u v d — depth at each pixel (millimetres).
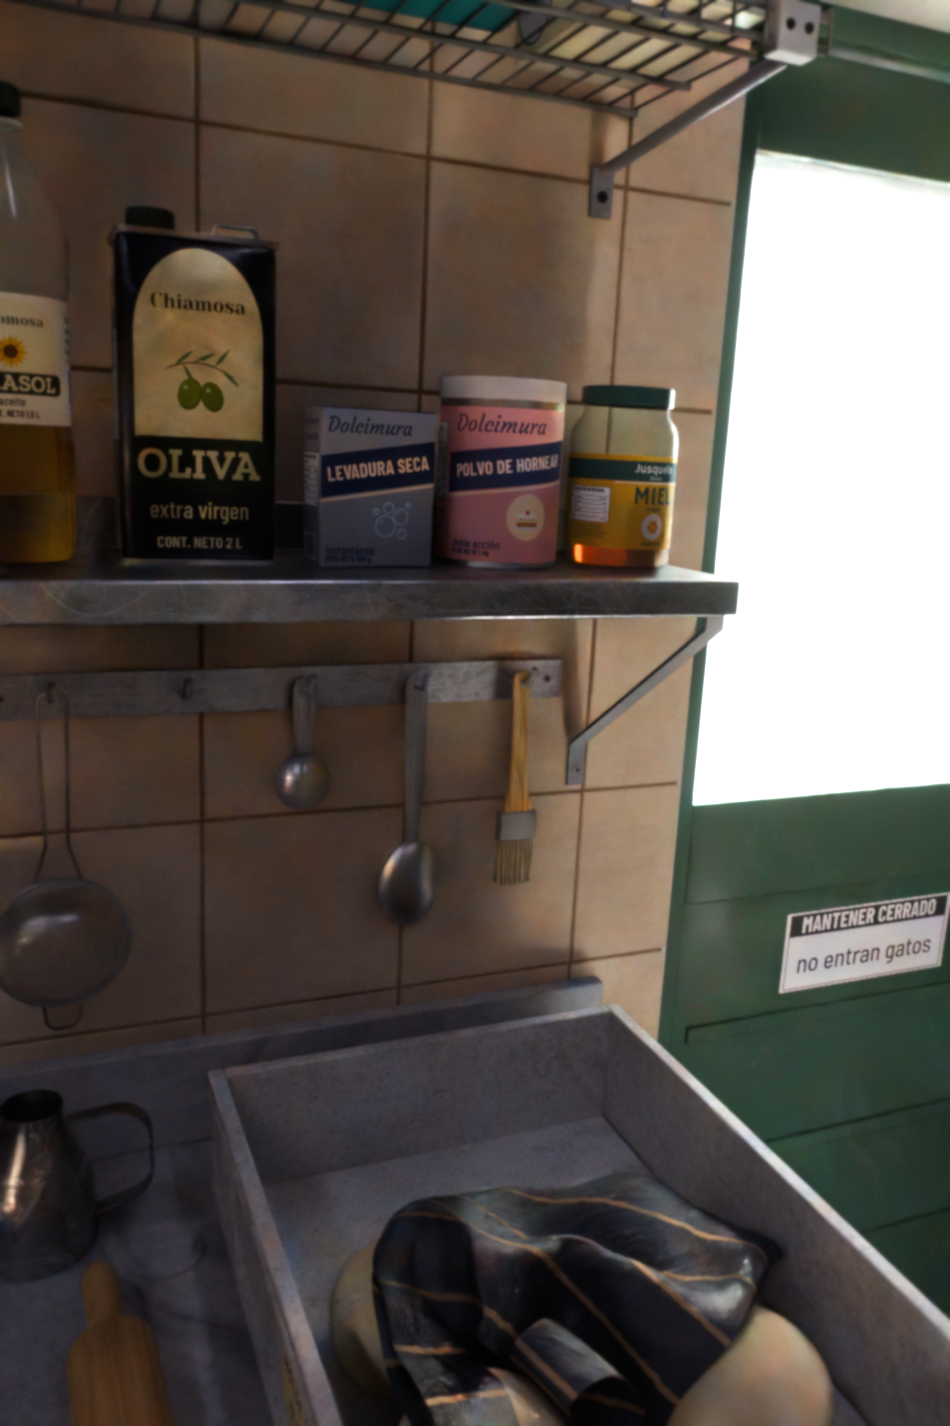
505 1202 898
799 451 1399
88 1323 796
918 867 1619
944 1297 1891
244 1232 868
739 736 1464
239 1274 865
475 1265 749
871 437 1437
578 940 1226
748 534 1398
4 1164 869
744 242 1284
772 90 1254
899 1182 1779
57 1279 879
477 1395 674
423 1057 1020
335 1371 791
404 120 960
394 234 979
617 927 1242
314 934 1102
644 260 1074
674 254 1085
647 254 1074
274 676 1023
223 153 912
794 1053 1625
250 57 903
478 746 1124
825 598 1467
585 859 1205
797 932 1573
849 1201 1744
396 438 853
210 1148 1050
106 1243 921
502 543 900
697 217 1085
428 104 966
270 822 1058
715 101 862
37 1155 872
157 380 793
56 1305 853
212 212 918
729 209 1096
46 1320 839
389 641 1062
